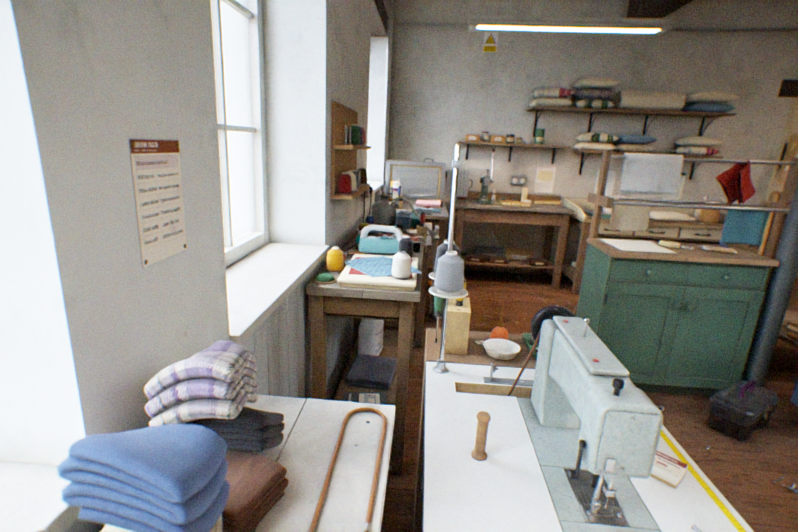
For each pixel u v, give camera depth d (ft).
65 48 1.939
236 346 2.419
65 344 2.063
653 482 3.126
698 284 8.684
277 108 6.769
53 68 1.884
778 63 15.625
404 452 7.318
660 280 8.723
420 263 7.391
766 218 10.010
